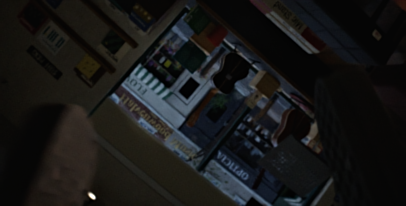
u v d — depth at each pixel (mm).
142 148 3933
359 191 52
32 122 68
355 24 1588
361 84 68
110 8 4091
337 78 72
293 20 2249
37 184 57
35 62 3825
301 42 2344
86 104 3862
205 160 4098
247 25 3670
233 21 3649
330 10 1558
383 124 59
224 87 3778
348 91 67
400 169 50
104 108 3926
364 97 65
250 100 3991
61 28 3865
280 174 2282
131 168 3851
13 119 3673
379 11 1936
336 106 65
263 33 3690
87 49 3885
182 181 3955
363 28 1593
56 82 3836
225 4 3662
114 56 3995
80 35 3974
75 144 73
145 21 3730
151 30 3916
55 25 3881
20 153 61
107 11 4079
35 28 3867
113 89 4032
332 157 67
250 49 3640
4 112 3665
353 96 66
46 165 61
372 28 1605
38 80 3800
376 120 60
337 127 62
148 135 3971
